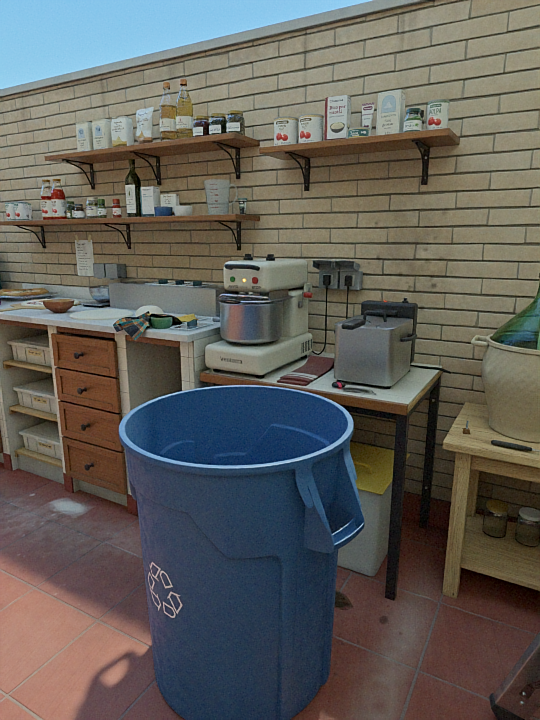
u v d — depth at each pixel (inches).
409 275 81.51
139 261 109.43
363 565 74.91
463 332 79.03
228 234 96.71
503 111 70.22
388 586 69.70
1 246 132.16
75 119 110.11
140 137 96.29
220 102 91.67
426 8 72.41
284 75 84.71
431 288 80.02
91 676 57.81
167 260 105.47
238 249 95.95
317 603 50.97
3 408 105.63
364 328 68.01
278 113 86.73
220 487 42.47
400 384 71.16
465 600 69.94
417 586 72.76
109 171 108.30
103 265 110.95
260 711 50.08
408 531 86.49
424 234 78.89
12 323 98.11
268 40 84.80
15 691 55.90
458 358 80.40
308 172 85.83
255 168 90.93
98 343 85.57
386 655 60.70
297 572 46.73
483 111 71.44
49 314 95.00
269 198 90.82
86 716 52.96
